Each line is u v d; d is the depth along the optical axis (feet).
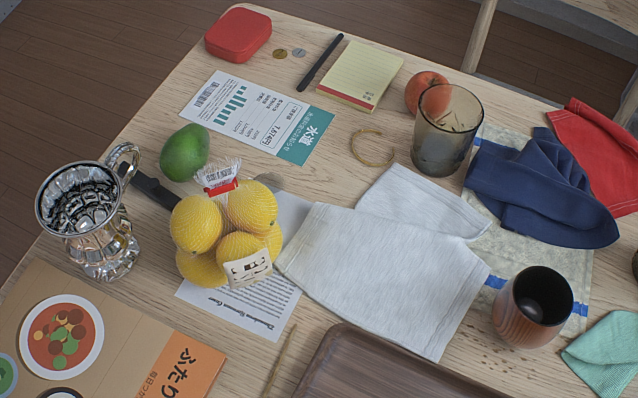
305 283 2.048
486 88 2.670
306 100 2.566
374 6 6.588
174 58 5.953
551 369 1.908
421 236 2.071
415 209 2.243
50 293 1.930
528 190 2.240
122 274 2.037
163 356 1.832
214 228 1.813
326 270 2.056
